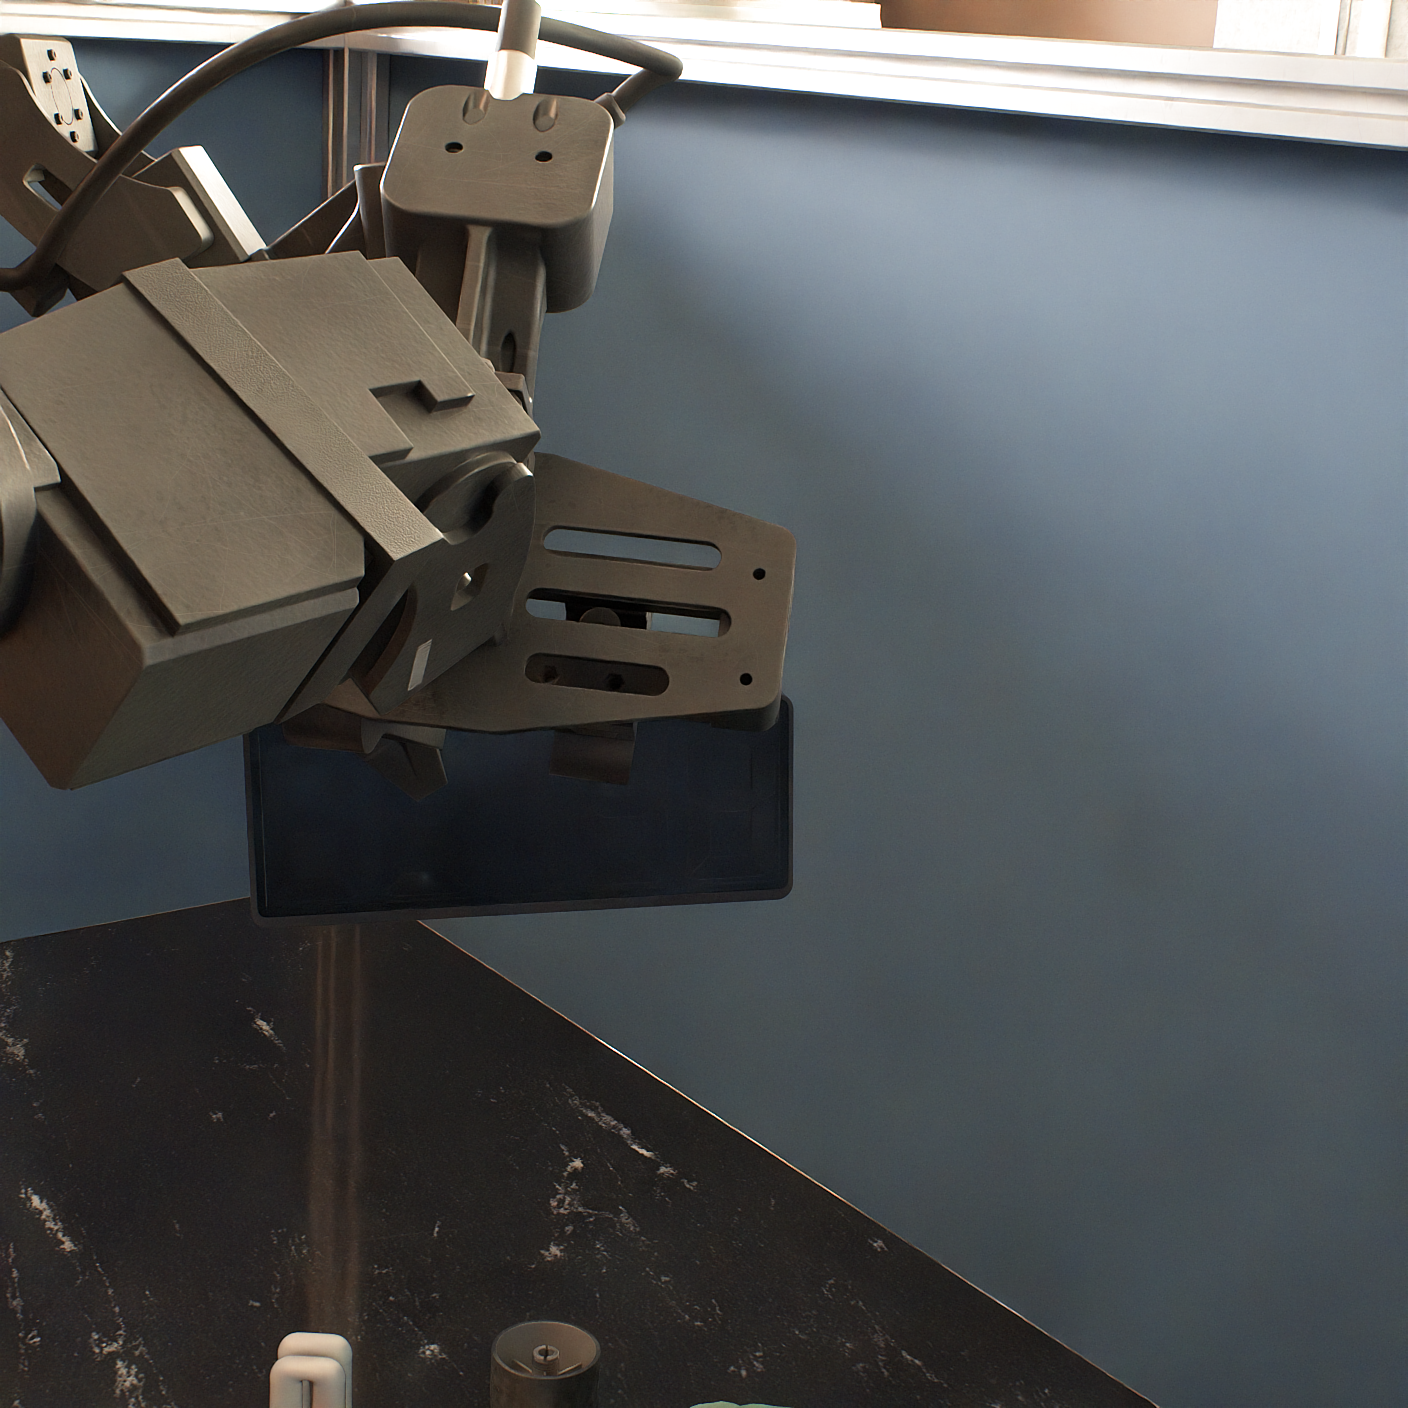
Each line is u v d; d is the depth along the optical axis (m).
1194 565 0.936
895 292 1.059
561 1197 1.158
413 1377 0.999
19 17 1.258
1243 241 0.896
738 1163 1.203
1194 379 0.924
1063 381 0.982
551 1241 1.116
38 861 1.424
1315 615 0.890
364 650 0.457
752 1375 1.015
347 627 0.376
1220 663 0.931
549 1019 1.361
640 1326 1.048
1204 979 0.958
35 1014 1.328
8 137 0.609
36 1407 0.963
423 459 0.396
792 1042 1.189
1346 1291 0.917
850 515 1.103
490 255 0.511
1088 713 0.993
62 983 1.371
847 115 1.071
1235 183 0.896
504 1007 1.373
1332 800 0.894
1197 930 0.958
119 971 1.392
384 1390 0.989
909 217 1.046
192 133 1.364
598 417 1.262
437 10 0.587
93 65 1.319
